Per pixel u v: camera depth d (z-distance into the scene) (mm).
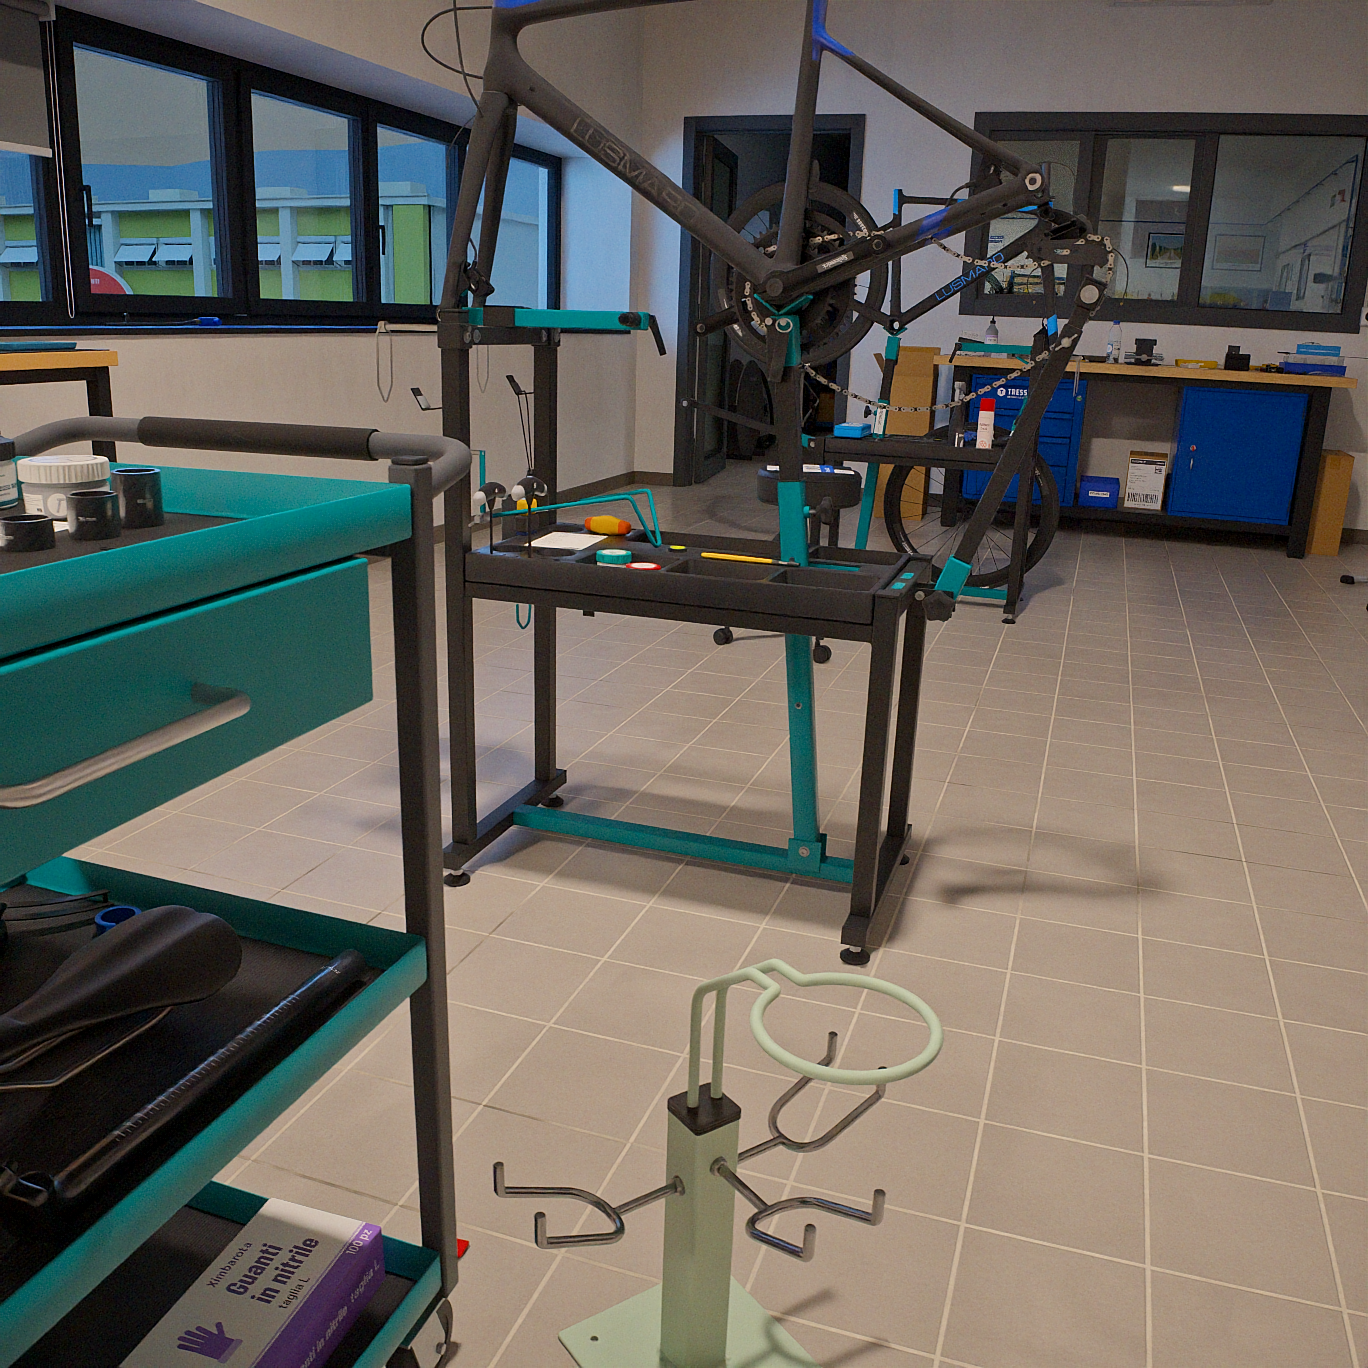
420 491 878
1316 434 5690
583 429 6835
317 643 779
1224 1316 1253
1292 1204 1424
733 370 9154
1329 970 1976
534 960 1941
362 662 831
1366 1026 1811
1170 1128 1566
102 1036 883
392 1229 1349
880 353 6633
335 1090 1593
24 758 564
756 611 1894
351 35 4369
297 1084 824
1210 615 4556
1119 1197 1435
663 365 7416
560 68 5983
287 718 758
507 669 3539
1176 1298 1278
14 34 3501
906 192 6689
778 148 9806
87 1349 986
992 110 6430
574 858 2316
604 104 6532
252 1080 841
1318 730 3228
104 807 618
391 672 3472
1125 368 5855
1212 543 6212
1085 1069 1692
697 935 2040
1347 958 2016
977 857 2377
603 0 1882
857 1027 1783
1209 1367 1188
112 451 2865
